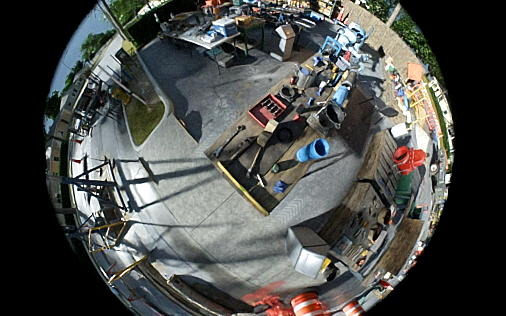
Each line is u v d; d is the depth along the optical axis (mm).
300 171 951
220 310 774
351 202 1288
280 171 963
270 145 1021
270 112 1073
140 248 1311
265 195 921
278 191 915
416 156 629
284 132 1043
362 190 1225
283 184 924
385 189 1067
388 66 2041
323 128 986
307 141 1011
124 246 1260
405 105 1265
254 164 989
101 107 2061
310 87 1157
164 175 1775
